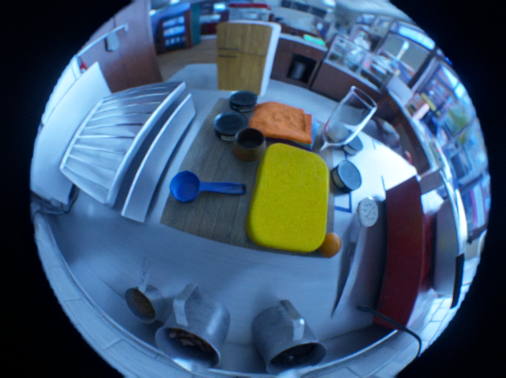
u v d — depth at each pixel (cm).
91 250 17.3
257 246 26.4
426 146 79.2
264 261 25.6
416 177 21.9
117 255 19.9
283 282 24.5
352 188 30.6
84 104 14.1
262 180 22.8
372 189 35.8
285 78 189.9
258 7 72.6
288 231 20.6
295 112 36.6
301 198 22.6
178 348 9.6
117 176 14.7
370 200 27.5
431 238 16.4
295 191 22.9
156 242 23.4
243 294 22.8
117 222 22.6
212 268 23.8
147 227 24.1
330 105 199.3
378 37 125.9
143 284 15.6
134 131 19.3
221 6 283.7
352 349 12.1
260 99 41.7
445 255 9.1
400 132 178.9
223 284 23.0
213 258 24.5
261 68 112.7
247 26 66.6
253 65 110.3
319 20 335.4
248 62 107.3
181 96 27.2
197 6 122.3
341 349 13.5
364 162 39.1
